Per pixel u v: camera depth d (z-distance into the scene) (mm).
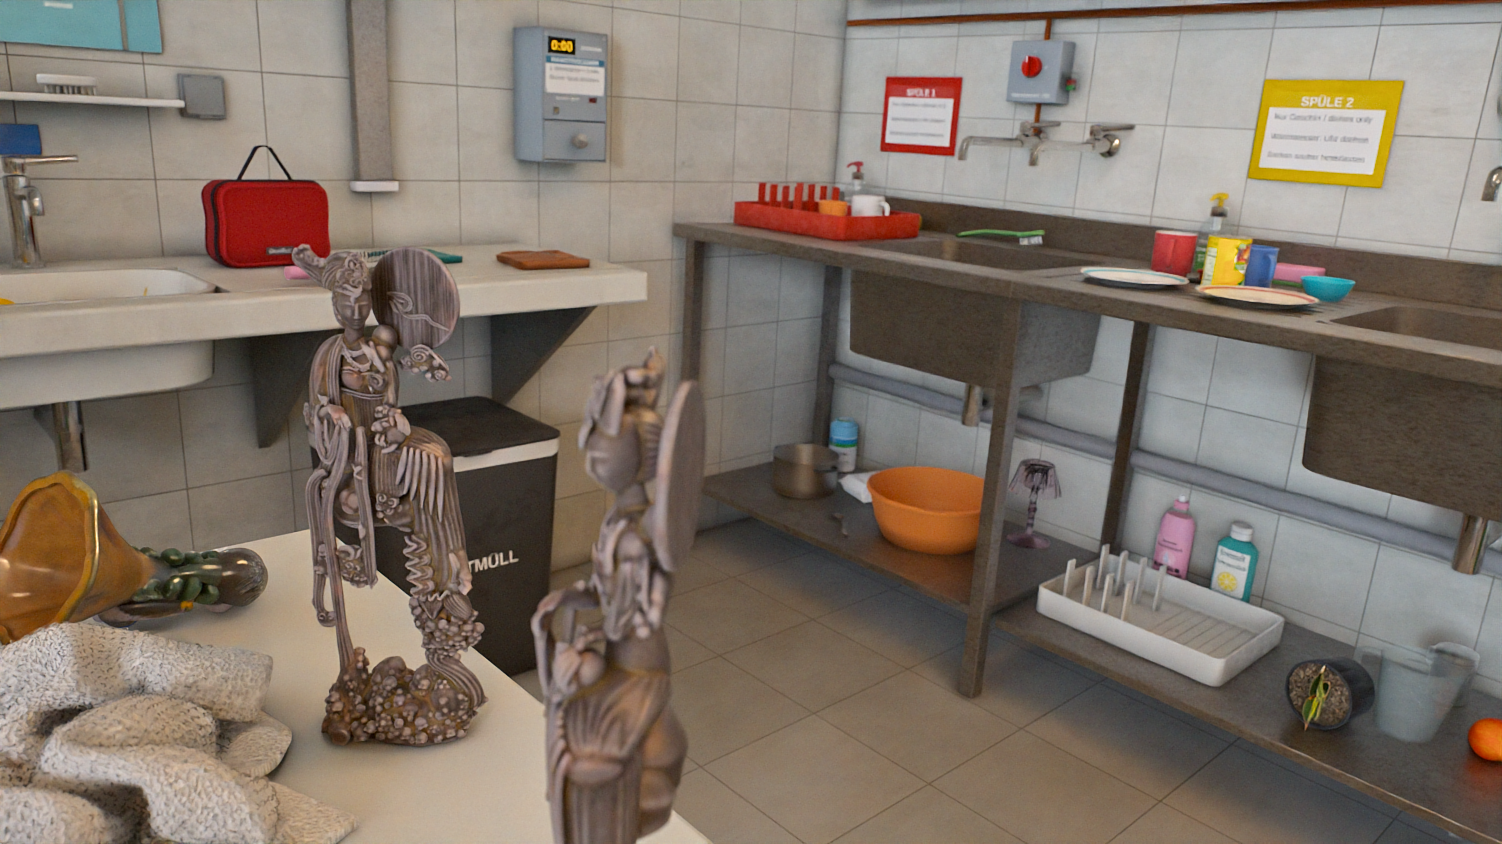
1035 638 2117
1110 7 2385
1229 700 1908
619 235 2619
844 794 1888
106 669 466
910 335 2302
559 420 2632
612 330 2675
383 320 486
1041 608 2203
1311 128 2105
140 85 1855
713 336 2912
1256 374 2265
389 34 2124
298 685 551
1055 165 2546
